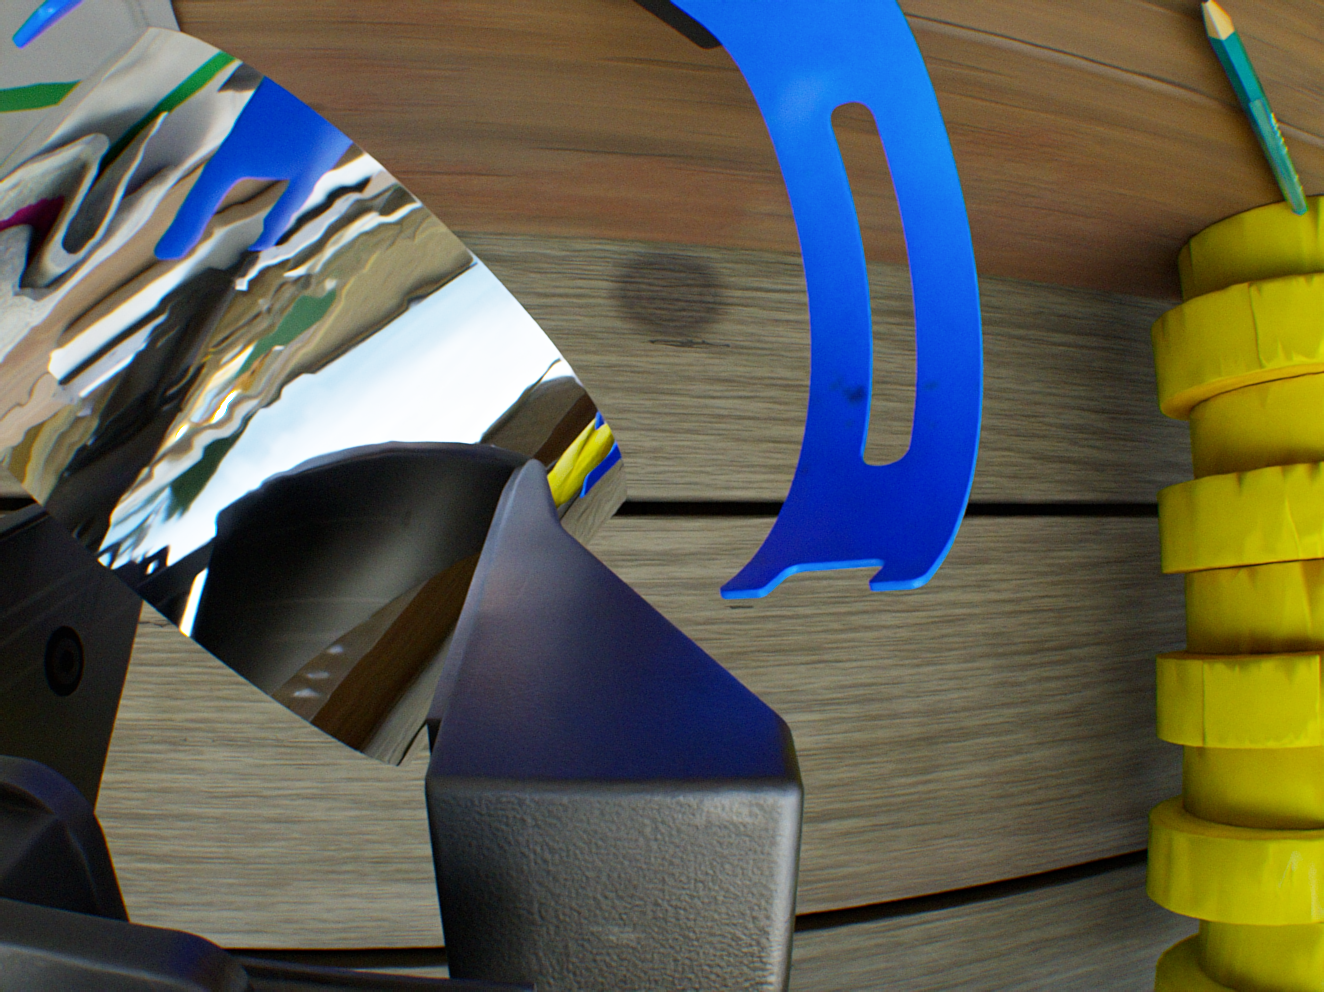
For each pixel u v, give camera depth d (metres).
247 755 0.322
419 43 0.224
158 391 0.104
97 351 0.103
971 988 0.378
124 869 0.306
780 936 0.058
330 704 0.121
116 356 0.103
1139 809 0.407
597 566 0.090
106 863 0.056
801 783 0.056
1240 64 0.207
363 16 0.210
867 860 0.373
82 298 0.103
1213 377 0.313
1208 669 0.313
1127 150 0.278
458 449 0.121
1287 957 0.279
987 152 0.286
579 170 0.301
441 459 0.120
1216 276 0.330
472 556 0.129
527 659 0.072
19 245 0.106
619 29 0.223
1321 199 0.292
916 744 0.383
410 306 0.114
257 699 0.325
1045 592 0.405
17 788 0.052
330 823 0.327
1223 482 0.311
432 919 0.331
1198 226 0.334
